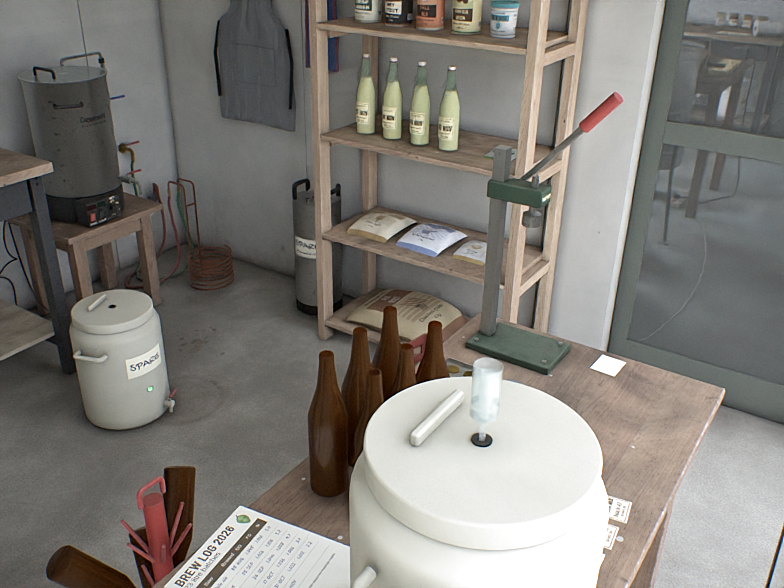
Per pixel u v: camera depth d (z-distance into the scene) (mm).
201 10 3651
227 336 3451
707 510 2521
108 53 3631
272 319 3595
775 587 2244
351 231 3202
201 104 3886
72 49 3471
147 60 3826
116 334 2676
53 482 2587
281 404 3002
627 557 1328
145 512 1629
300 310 3648
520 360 1852
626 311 3119
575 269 3075
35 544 2342
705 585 2246
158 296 3688
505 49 2457
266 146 3749
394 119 2915
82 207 3184
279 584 1264
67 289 3791
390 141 2944
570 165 2922
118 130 3793
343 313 3450
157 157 4041
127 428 2831
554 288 3161
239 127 3801
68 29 3429
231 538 1351
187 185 4177
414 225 3291
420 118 2844
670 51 2659
